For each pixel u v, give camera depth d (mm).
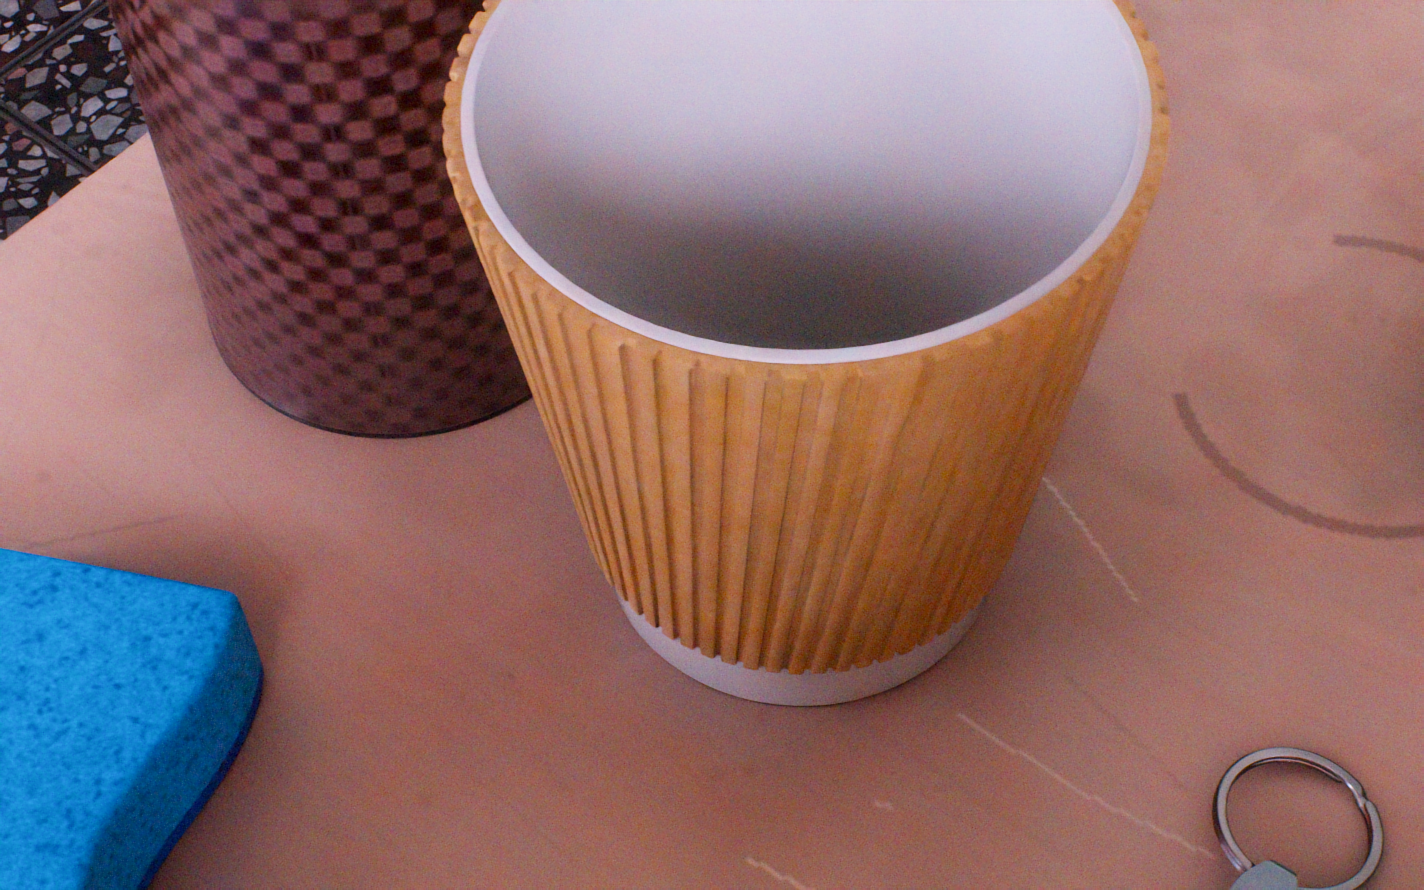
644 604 370
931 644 379
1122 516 406
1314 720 380
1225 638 390
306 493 416
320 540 409
